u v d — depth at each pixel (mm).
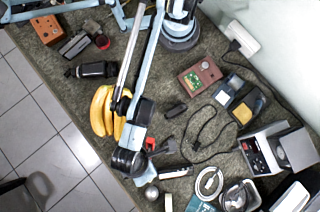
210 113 1009
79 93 1015
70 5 719
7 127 1739
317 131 990
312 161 771
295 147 779
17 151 1705
